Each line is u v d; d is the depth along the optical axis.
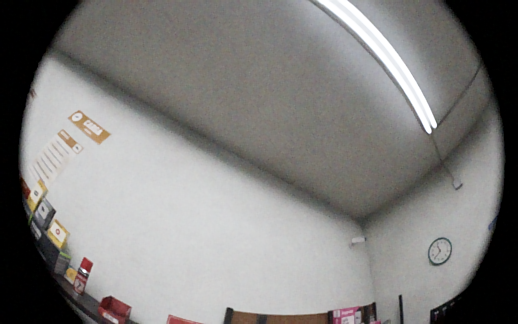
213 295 0.612
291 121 1.134
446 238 0.744
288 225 1.196
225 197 1.060
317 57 0.831
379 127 1.049
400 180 1.355
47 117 0.445
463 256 0.474
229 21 0.740
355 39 0.711
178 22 0.734
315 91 0.972
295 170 1.424
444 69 0.604
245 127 1.208
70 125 0.596
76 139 0.601
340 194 1.568
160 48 0.846
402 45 0.640
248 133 1.239
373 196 1.546
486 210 0.405
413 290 0.767
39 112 0.377
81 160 0.579
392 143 1.112
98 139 0.716
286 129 1.180
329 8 0.592
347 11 0.580
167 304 0.467
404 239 1.195
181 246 0.702
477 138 0.684
